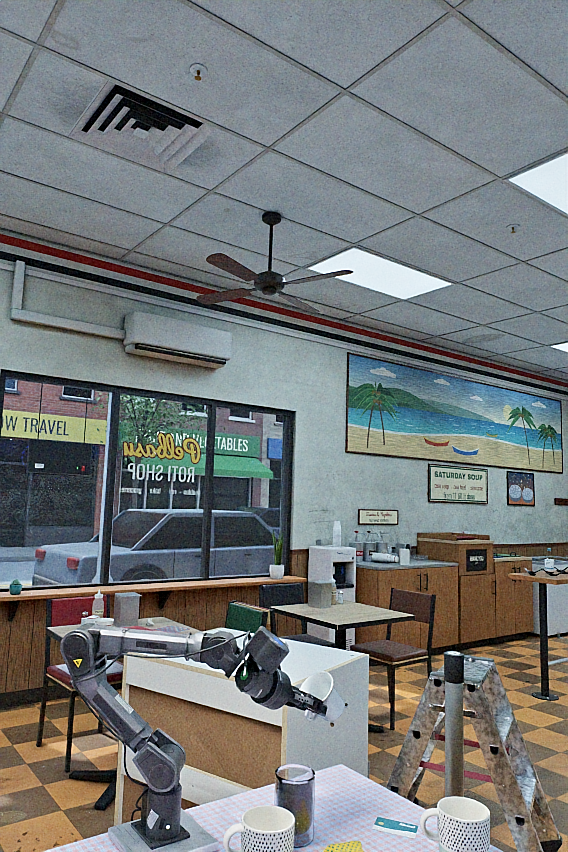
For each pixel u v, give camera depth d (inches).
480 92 112.39
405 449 270.73
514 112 117.77
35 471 174.68
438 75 108.32
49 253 184.81
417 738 102.46
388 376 268.01
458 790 83.06
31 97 117.88
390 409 267.08
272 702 47.31
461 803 47.48
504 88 111.13
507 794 95.22
